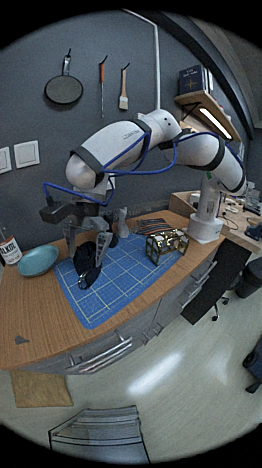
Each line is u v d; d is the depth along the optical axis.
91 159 0.172
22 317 0.183
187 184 0.829
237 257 0.494
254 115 1.009
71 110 0.272
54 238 0.465
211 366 0.542
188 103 0.434
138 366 0.628
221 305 1.016
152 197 0.687
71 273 0.311
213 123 0.611
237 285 0.732
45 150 0.302
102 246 0.268
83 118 0.311
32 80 0.127
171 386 0.471
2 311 0.177
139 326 0.351
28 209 0.355
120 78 0.265
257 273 0.767
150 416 0.281
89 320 0.207
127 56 0.195
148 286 0.285
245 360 0.466
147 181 0.615
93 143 0.171
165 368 0.601
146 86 0.331
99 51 0.143
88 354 0.253
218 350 0.642
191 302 0.847
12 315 0.179
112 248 0.413
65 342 0.164
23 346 0.132
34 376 0.369
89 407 0.321
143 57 0.216
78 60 0.146
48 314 0.206
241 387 0.294
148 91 0.351
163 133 0.225
